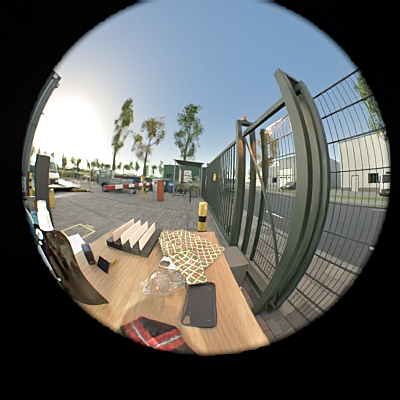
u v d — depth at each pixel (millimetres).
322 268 462
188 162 6958
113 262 194
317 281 198
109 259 201
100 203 2661
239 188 1255
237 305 121
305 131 387
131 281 156
